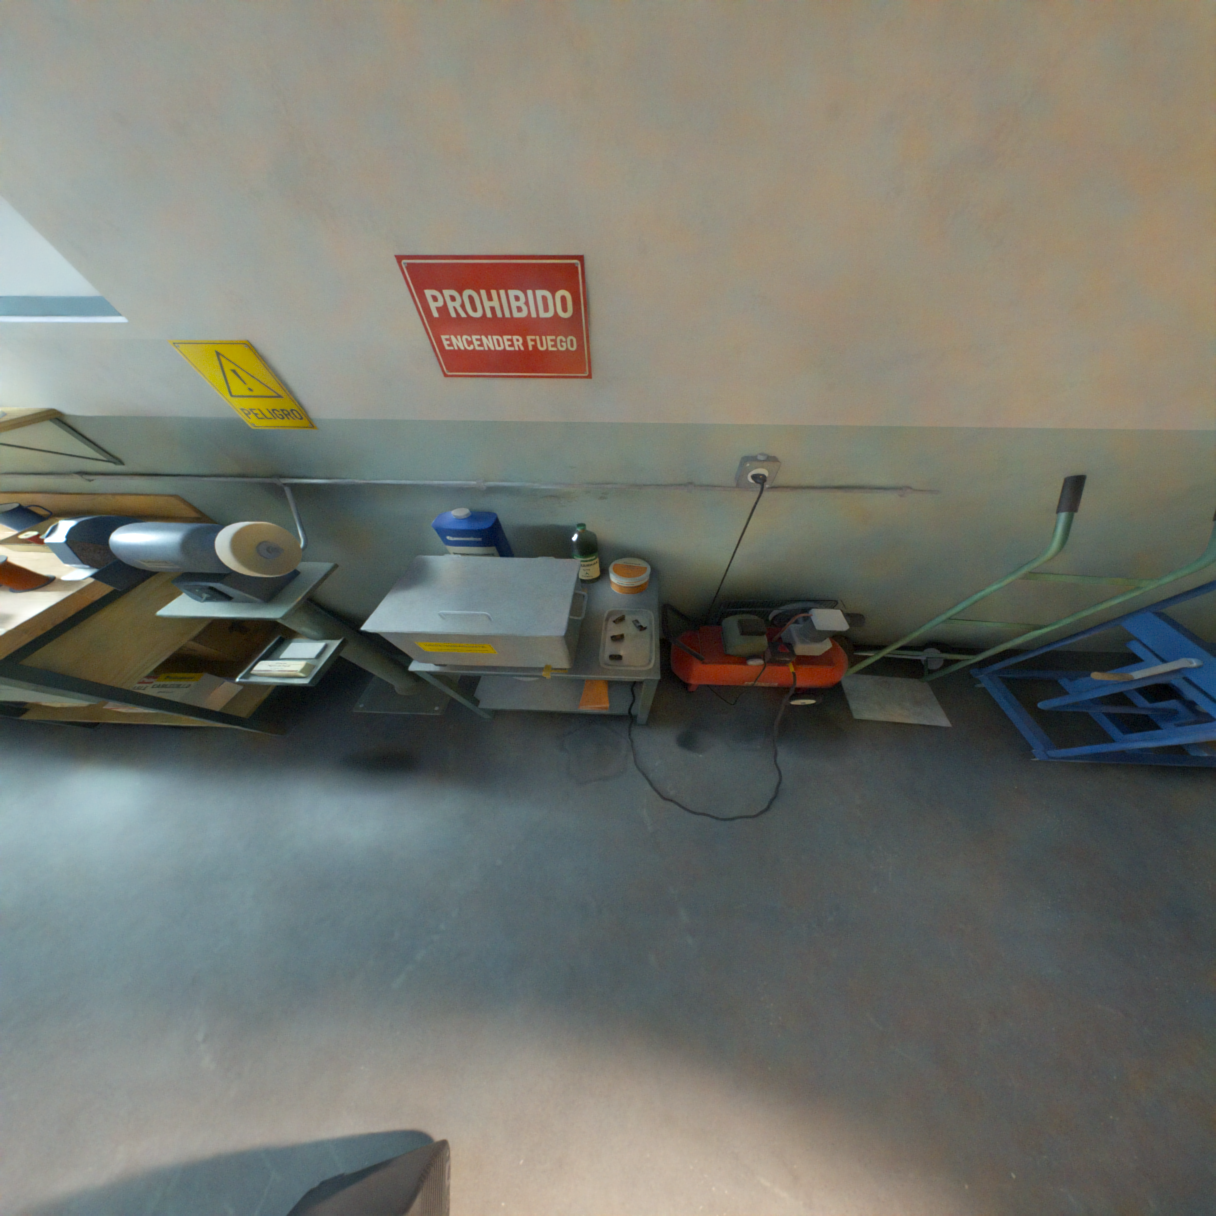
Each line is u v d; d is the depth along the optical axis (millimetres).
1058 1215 702
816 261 543
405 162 474
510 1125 775
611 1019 883
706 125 439
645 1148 755
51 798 1243
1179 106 415
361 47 402
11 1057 841
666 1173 734
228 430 837
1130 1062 836
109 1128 772
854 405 731
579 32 389
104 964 951
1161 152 444
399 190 496
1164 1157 747
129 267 581
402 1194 634
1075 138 437
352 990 918
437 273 571
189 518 1077
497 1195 717
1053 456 814
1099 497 910
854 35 385
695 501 974
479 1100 798
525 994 913
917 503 950
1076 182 467
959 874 1090
